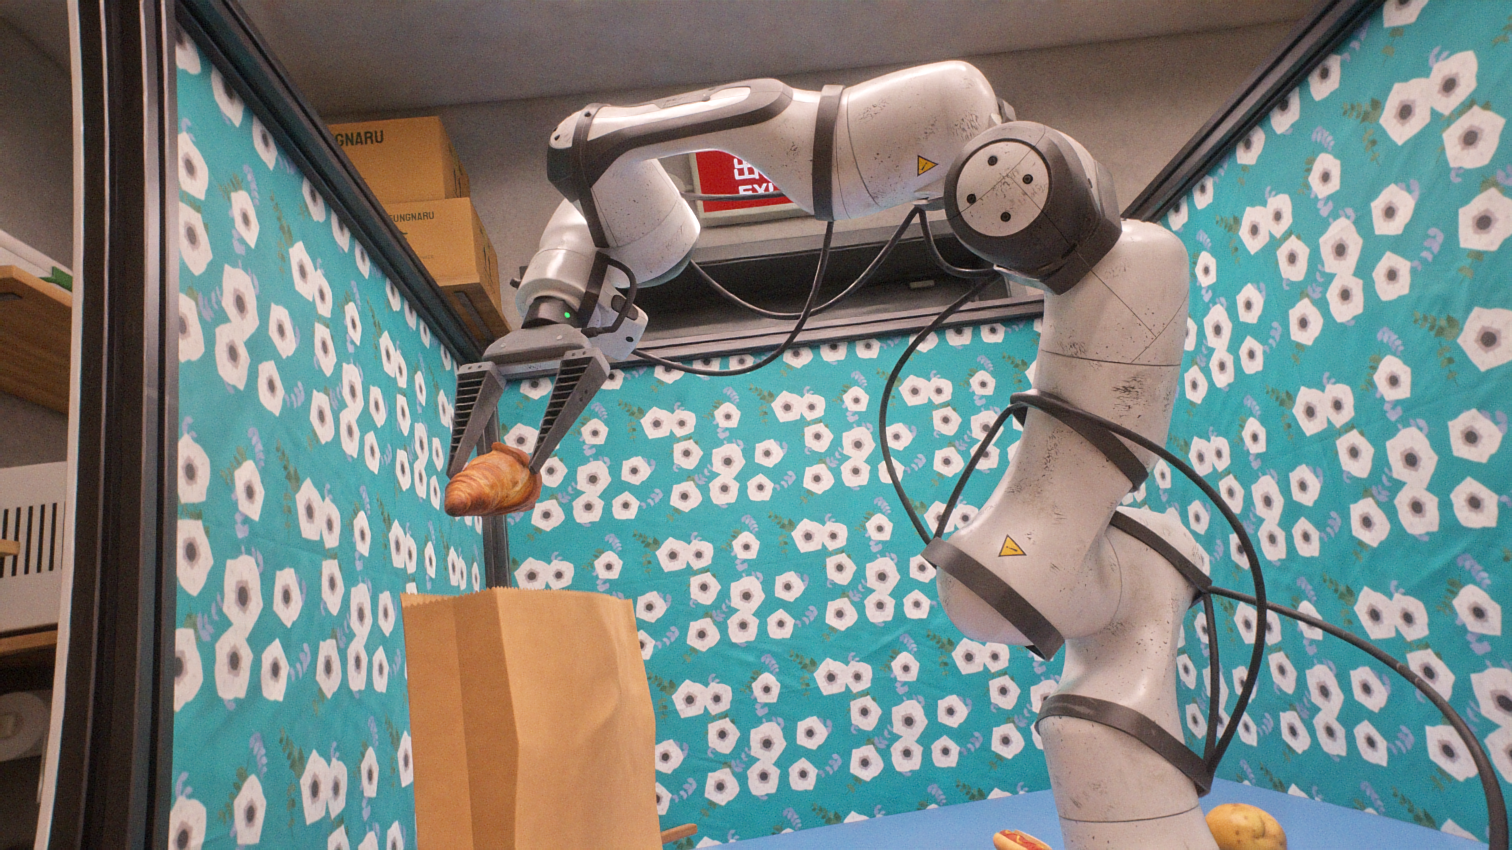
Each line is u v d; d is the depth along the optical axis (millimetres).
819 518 1782
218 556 749
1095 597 729
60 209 1860
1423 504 1063
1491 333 957
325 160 1025
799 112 781
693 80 2252
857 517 1787
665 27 2058
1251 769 1466
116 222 645
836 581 1753
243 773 748
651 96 2248
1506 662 996
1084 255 678
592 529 1752
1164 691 724
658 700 1679
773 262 2179
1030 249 673
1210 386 1437
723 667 1700
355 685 1003
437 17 1933
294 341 957
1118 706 713
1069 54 2337
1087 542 711
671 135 809
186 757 672
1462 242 975
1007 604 700
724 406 1830
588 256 917
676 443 1804
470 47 2033
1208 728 733
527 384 1818
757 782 1654
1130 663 741
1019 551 710
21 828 1585
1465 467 1004
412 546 1266
